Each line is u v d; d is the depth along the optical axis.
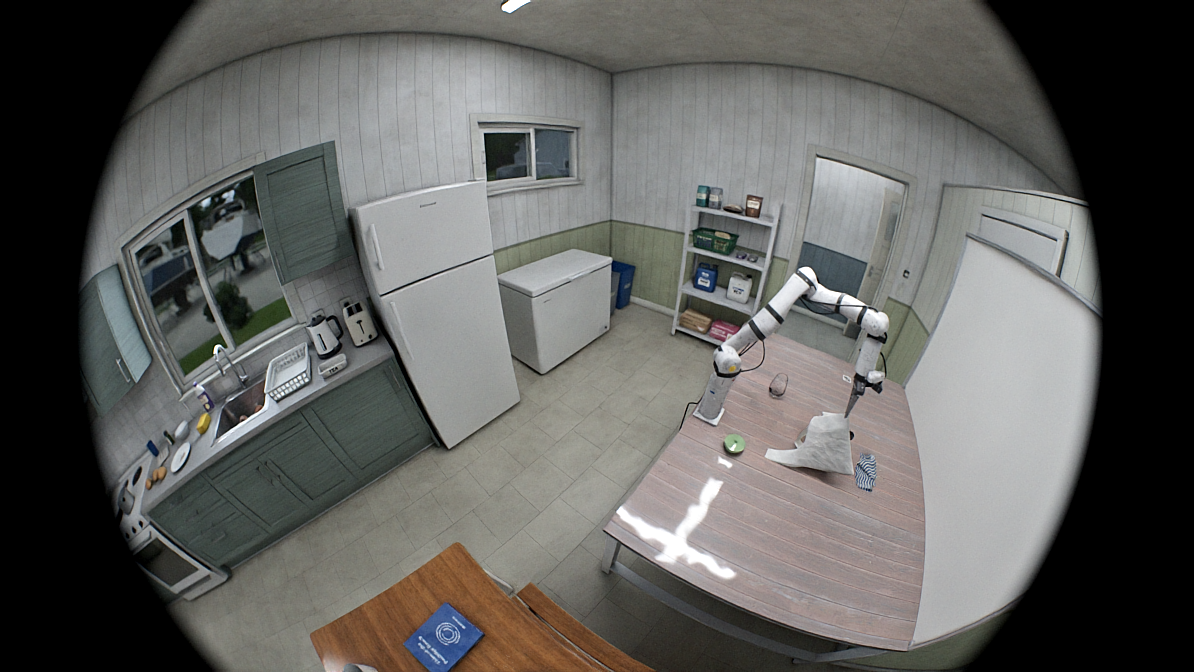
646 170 2.856
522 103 1.947
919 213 1.205
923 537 0.377
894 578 0.325
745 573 0.566
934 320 1.090
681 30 1.320
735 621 0.803
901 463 0.706
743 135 2.042
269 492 0.776
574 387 2.417
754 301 2.583
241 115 0.457
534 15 1.165
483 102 1.701
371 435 1.367
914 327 1.395
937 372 0.763
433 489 1.517
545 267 2.503
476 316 1.648
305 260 1.002
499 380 1.968
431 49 1.187
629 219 3.282
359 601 0.738
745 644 0.671
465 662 0.358
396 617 0.423
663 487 0.875
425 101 1.380
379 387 1.360
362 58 0.889
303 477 0.988
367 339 1.365
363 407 1.295
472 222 1.413
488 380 1.885
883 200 2.023
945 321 0.768
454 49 1.302
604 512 1.468
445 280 1.409
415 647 0.348
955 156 0.707
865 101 1.132
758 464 0.907
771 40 1.115
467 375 1.728
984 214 0.459
